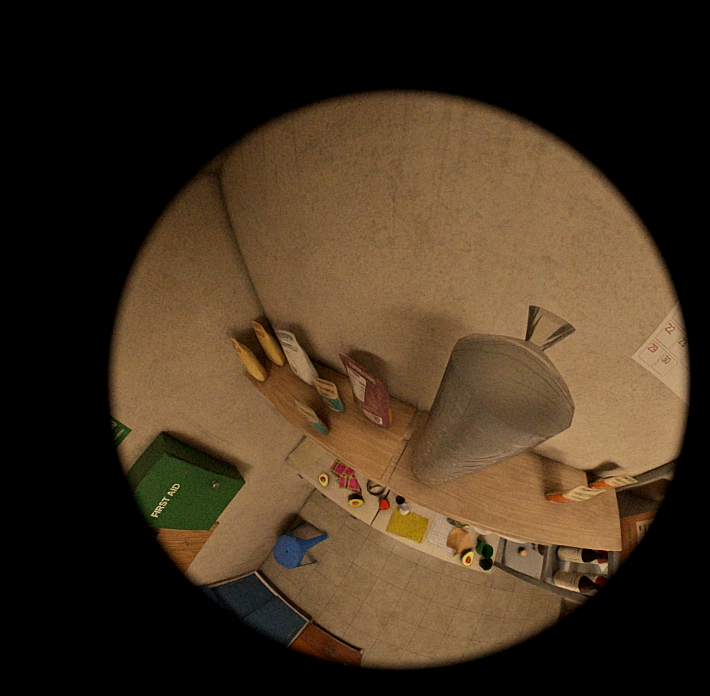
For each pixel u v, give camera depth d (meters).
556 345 0.186
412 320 0.291
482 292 0.200
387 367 0.425
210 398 0.435
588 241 0.084
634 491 0.210
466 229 0.151
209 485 0.362
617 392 0.154
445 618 0.602
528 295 0.168
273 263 0.335
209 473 0.366
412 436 0.416
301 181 0.156
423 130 0.072
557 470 0.322
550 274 0.136
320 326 0.439
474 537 0.679
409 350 0.348
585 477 0.288
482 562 0.551
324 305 0.369
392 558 1.052
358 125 0.076
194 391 0.366
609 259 0.079
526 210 0.102
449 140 0.075
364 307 0.320
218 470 0.425
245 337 0.522
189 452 0.331
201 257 0.247
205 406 0.418
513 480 0.321
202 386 0.395
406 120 0.065
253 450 0.696
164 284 0.178
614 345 0.127
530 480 0.315
